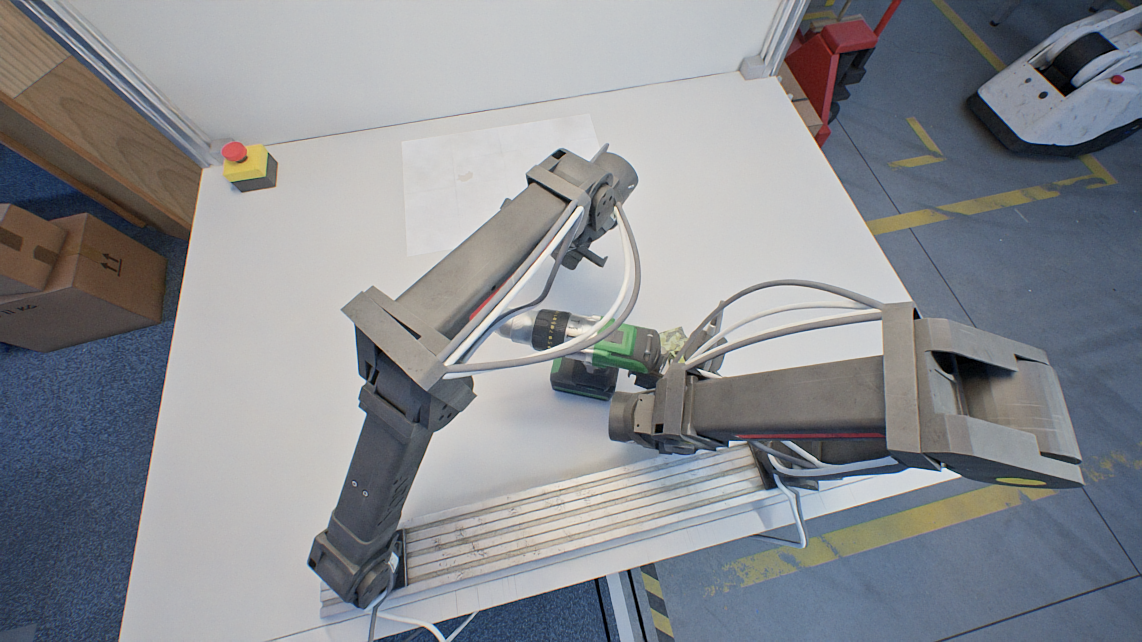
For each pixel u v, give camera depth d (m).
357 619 0.577
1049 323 1.746
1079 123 1.913
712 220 0.851
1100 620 1.328
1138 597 1.354
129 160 1.416
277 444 0.667
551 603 1.335
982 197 2.013
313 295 0.775
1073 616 1.332
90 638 1.290
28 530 1.408
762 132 0.951
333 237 0.827
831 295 0.783
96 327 1.619
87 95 1.273
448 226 0.840
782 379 0.351
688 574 1.371
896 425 0.265
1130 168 2.095
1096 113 1.873
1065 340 1.716
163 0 0.663
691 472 0.627
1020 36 2.512
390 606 0.581
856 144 2.147
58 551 1.384
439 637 0.555
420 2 0.747
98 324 1.608
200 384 0.706
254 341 0.738
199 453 0.661
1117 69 1.768
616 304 0.400
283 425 0.679
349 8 0.730
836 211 0.863
